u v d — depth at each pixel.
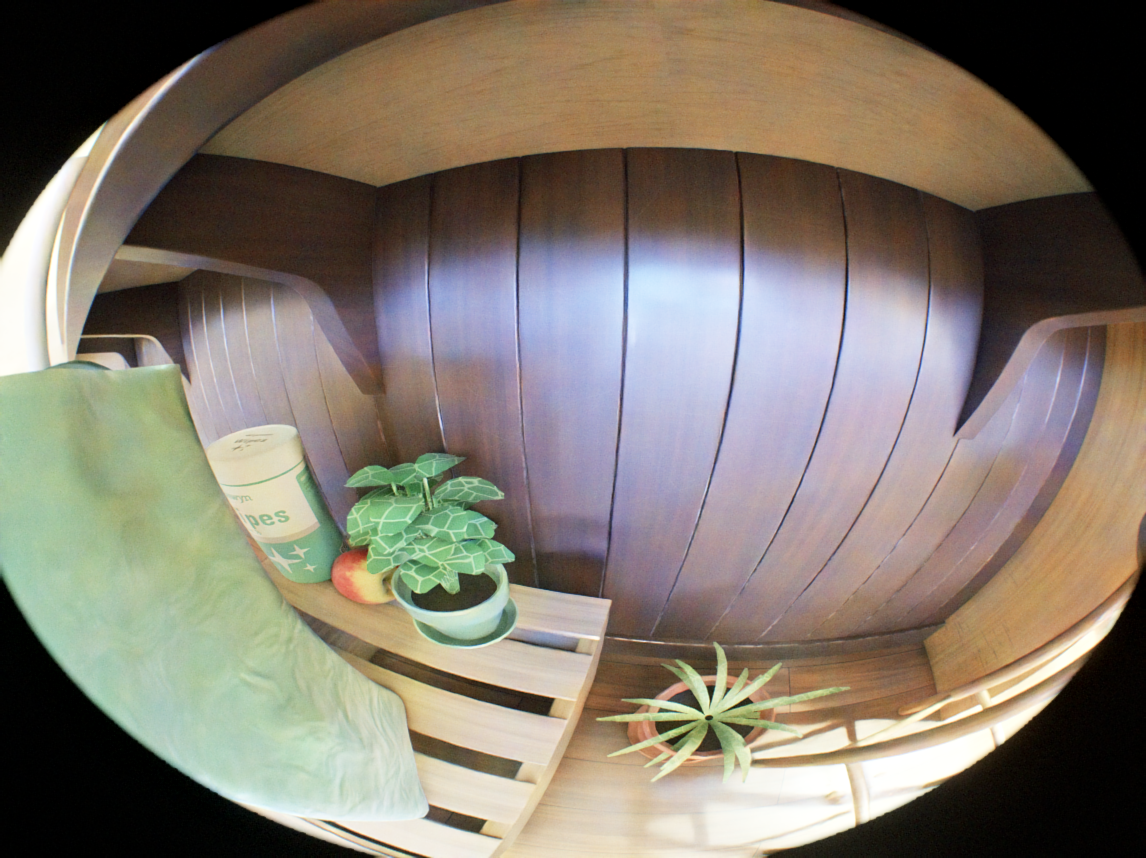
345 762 0.051
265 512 0.253
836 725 0.234
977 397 0.202
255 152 0.114
